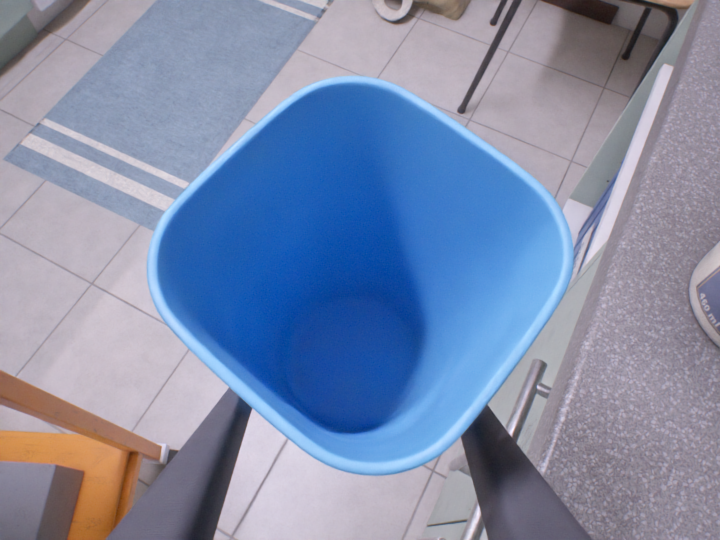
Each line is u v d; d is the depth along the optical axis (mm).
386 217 147
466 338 142
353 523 1101
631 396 304
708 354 315
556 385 332
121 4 1740
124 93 1574
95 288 1315
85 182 1440
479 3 1764
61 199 1422
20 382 614
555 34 1708
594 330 321
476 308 138
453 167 114
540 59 1661
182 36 1675
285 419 86
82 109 1546
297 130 113
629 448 292
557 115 1567
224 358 100
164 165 1467
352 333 190
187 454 114
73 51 1649
